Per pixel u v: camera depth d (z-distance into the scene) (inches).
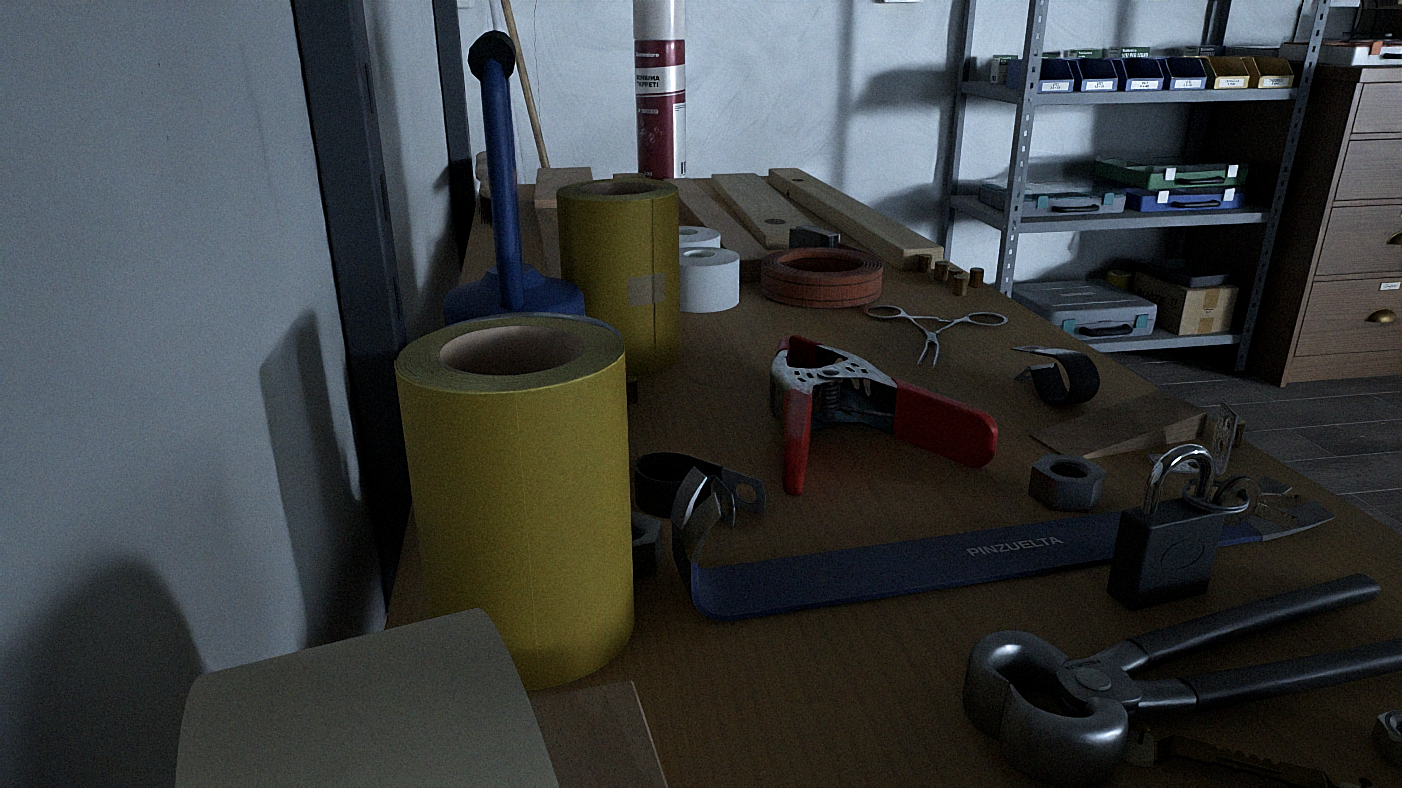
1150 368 116.96
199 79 11.27
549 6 102.22
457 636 6.33
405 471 19.48
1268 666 12.98
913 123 113.74
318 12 16.03
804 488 18.89
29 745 6.76
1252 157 112.67
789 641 14.38
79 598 7.61
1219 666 13.80
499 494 12.14
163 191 9.93
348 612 17.12
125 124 9.11
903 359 25.63
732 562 16.41
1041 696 13.22
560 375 12.08
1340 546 16.80
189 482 10.08
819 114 111.37
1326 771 11.91
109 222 8.62
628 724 11.63
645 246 23.39
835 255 32.44
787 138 111.82
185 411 10.11
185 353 10.22
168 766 9.06
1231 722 12.73
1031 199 104.79
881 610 15.10
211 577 10.52
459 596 12.94
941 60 111.47
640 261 23.47
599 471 12.71
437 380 11.97
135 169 9.27
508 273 20.61
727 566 16.02
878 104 112.12
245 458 11.98
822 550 16.75
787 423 18.95
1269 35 117.16
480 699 5.65
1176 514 14.78
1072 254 124.07
